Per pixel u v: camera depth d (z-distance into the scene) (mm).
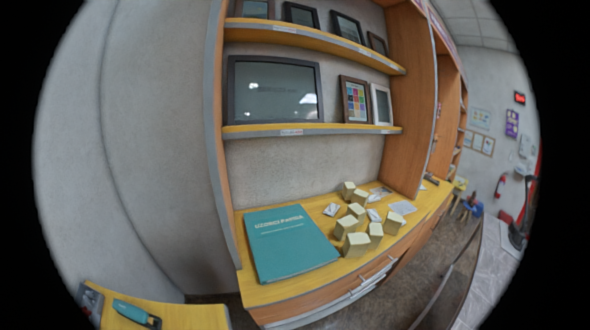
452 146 873
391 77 683
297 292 298
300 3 428
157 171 464
